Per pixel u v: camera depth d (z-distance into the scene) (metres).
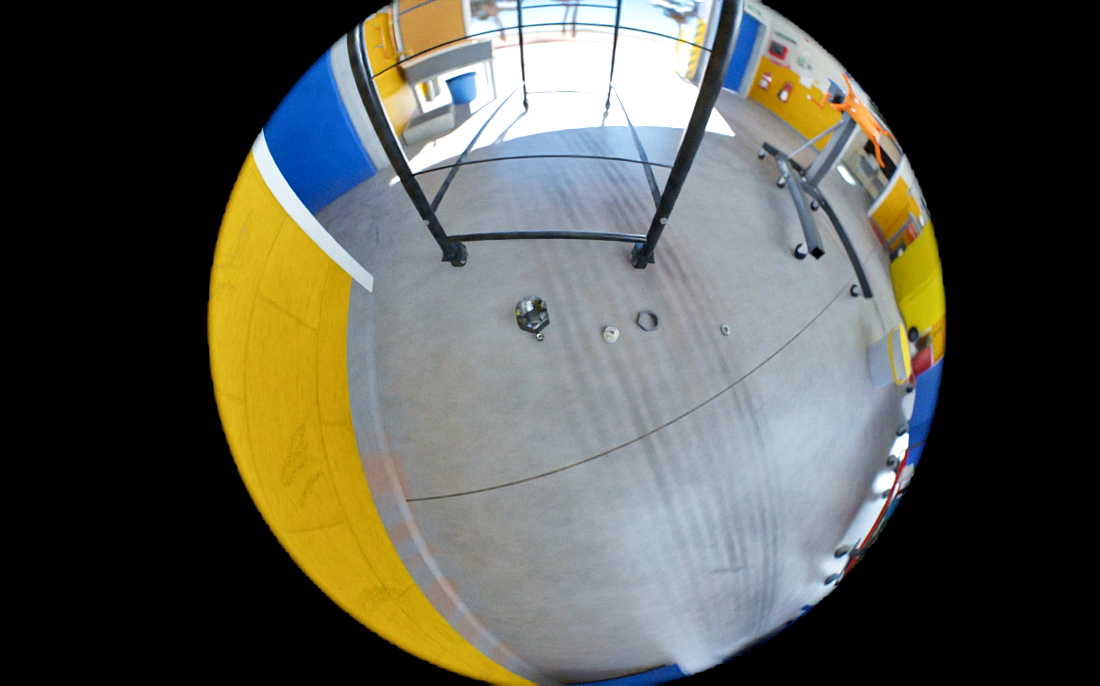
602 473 0.439
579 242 0.645
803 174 0.851
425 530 0.351
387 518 0.294
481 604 0.271
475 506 0.395
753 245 0.690
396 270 0.605
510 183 0.743
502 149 0.843
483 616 0.248
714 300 0.596
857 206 1.283
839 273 0.705
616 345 0.543
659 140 0.926
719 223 0.713
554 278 0.600
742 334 0.562
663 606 0.278
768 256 0.678
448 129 0.984
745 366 0.529
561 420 0.480
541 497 0.415
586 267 0.615
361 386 0.427
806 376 0.517
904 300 0.601
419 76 0.734
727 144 1.027
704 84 0.168
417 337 0.531
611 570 0.343
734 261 0.653
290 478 0.110
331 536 0.119
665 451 0.457
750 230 0.719
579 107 1.066
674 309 0.581
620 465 0.446
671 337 0.553
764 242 0.703
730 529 0.368
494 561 0.341
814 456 0.418
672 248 0.653
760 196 0.826
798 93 1.252
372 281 0.586
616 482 0.432
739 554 0.328
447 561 0.322
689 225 0.695
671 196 0.362
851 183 1.804
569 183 0.744
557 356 0.530
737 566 0.310
